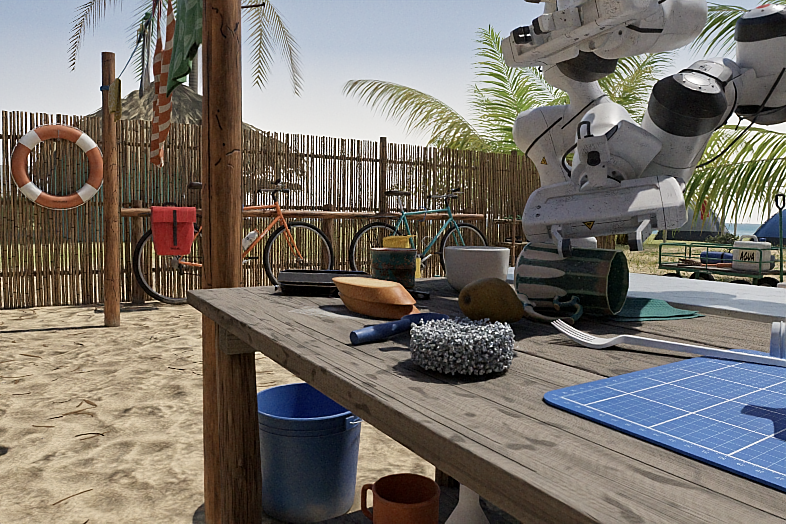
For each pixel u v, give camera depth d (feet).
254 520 3.110
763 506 0.815
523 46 2.302
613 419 1.169
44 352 9.437
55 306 14.157
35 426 6.115
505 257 3.131
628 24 2.059
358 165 18.493
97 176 14.165
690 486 0.885
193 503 4.612
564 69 2.751
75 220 14.281
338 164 18.088
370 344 1.884
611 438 1.088
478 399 1.324
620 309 2.379
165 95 5.616
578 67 2.674
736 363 1.632
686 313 2.512
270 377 8.330
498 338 1.502
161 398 7.239
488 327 1.648
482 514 2.354
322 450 4.239
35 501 4.501
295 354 1.758
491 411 1.242
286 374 8.521
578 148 2.332
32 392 7.290
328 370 1.562
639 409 1.231
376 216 17.729
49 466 5.148
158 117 5.985
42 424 6.198
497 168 21.595
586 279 2.282
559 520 0.847
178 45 4.955
